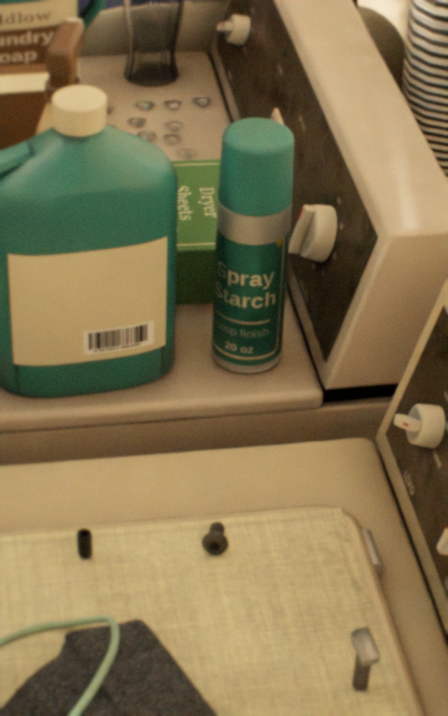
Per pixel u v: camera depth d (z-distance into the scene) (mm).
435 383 1284
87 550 1198
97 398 1396
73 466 1321
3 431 1375
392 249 1354
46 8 1708
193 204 1550
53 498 1287
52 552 1207
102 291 1340
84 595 1173
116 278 1337
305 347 1483
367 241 1385
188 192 1567
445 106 1636
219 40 1924
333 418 1451
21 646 1125
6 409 1374
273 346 1436
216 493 1309
